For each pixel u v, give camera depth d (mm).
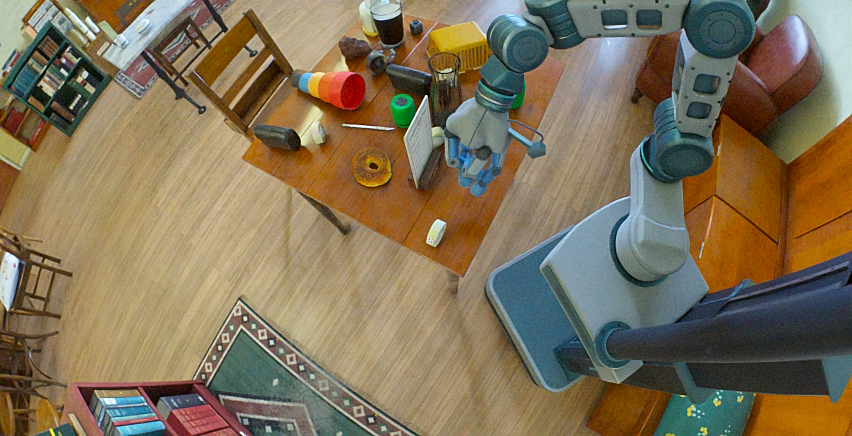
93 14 2320
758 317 191
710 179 1071
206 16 2482
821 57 628
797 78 724
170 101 2096
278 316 1451
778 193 909
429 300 1406
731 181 958
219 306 1498
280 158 834
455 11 1999
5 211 2283
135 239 1708
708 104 357
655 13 283
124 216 1787
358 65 914
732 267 860
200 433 1023
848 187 513
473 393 1261
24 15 1559
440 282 1426
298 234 1573
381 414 1265
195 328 1473
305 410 1295
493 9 1976
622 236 550
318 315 1435
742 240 882
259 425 1285
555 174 1529
